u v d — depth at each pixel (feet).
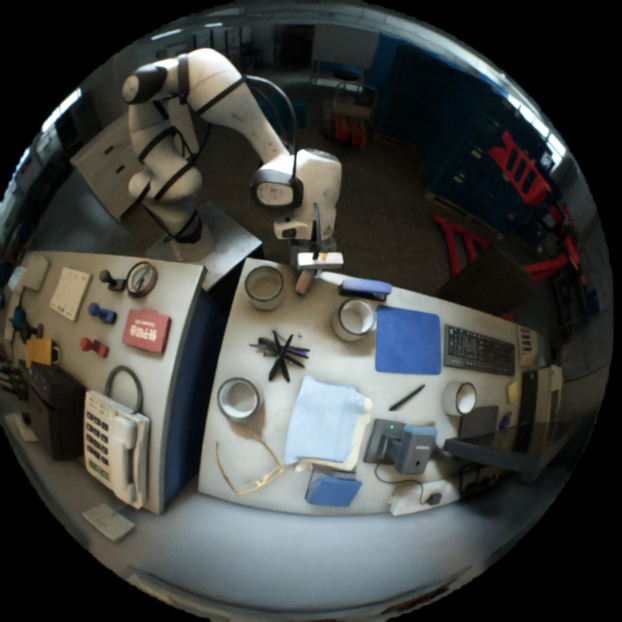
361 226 5.269
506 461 0.633
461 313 1.988
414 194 5.969
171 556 0.464
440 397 1.705
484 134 2.742
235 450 1.489
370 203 5.583
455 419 1.638
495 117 1.976
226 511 1.187
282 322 1.836
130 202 4.906
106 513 0.475
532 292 1.855
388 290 1.781
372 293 1.807
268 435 1.550
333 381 1.663
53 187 6.277
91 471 0.705
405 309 1.934
